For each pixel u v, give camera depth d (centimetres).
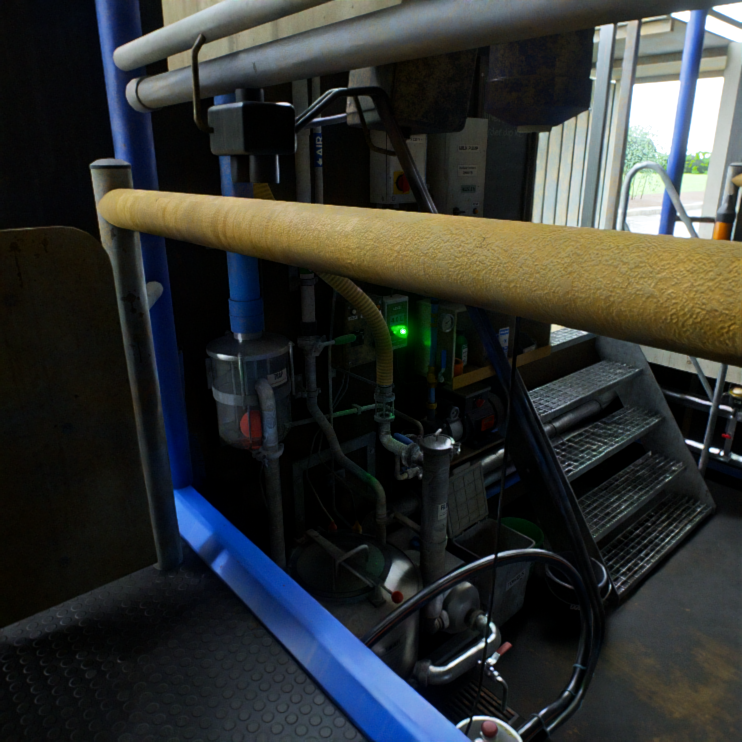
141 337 99.1
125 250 93.7
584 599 129.8
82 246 88.7
